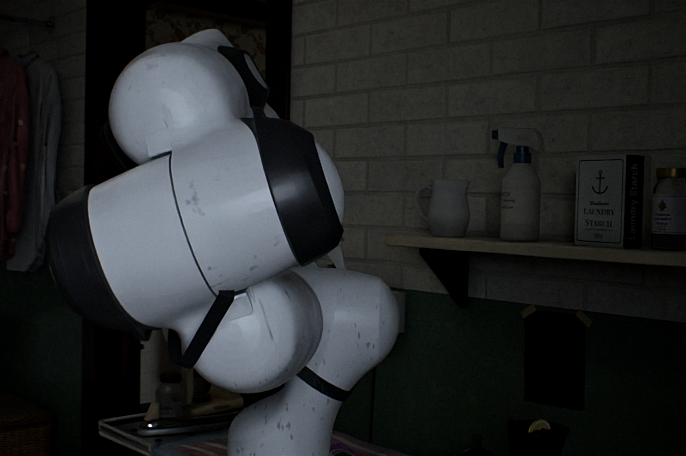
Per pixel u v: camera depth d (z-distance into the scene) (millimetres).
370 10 1979
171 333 752
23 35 3347
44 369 3233
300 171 610
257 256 619
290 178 608
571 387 1607
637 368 1511
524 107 1678
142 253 606
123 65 2953
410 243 1672
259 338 667
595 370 1571
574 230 1600
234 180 609
